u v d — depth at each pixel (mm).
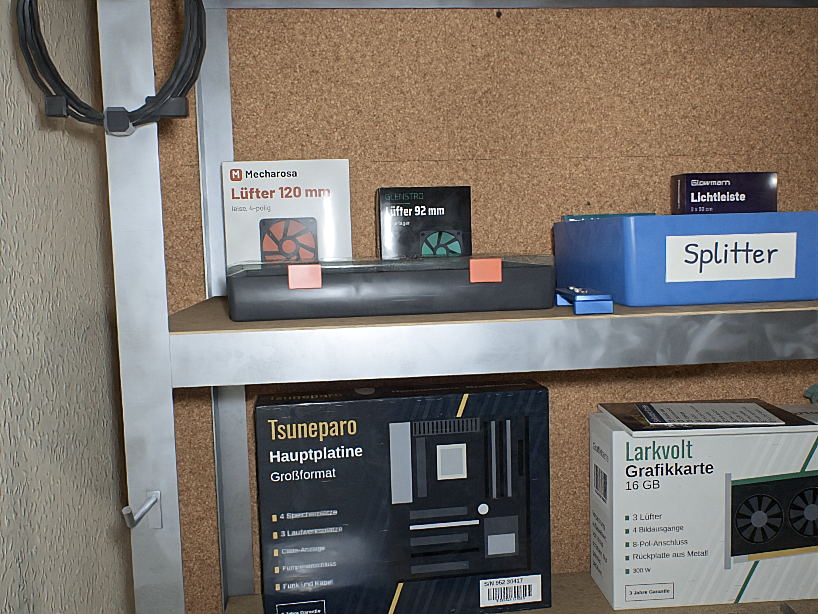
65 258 729
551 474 1023
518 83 975
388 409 866
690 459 895
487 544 897
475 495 890
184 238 953
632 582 904
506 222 989
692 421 888
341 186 827
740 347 593
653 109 994
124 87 532
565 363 581
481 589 901
